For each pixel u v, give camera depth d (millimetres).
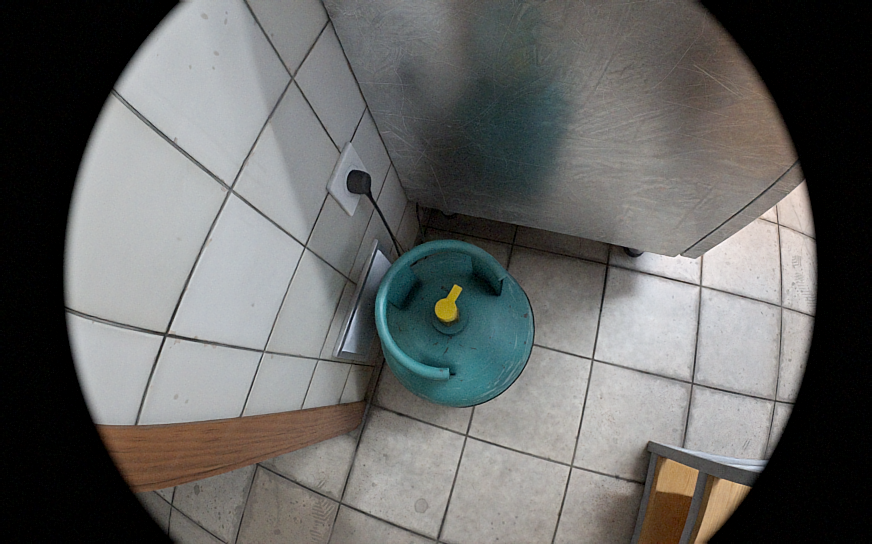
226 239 317
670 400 715
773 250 777
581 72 351
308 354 519
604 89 362
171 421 287
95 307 202
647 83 335
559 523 671
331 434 658
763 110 297
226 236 317
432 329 547
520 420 752
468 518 700
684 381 723
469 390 548
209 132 268
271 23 295
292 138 374
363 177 490
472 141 524
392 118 524
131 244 224
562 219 672
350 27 375
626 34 292
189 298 288
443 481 733
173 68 217
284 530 737
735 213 479
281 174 372
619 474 685
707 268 793
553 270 849
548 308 822
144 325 247
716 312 757
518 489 706
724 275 781
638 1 256
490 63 377
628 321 784
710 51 270
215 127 273
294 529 736
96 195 188
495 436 748
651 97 350
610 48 312
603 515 663
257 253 365
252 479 786
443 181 664
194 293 293
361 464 767
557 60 347
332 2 345
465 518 701
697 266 799
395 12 342
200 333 308
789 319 717
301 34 338
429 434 769
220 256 315
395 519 719
